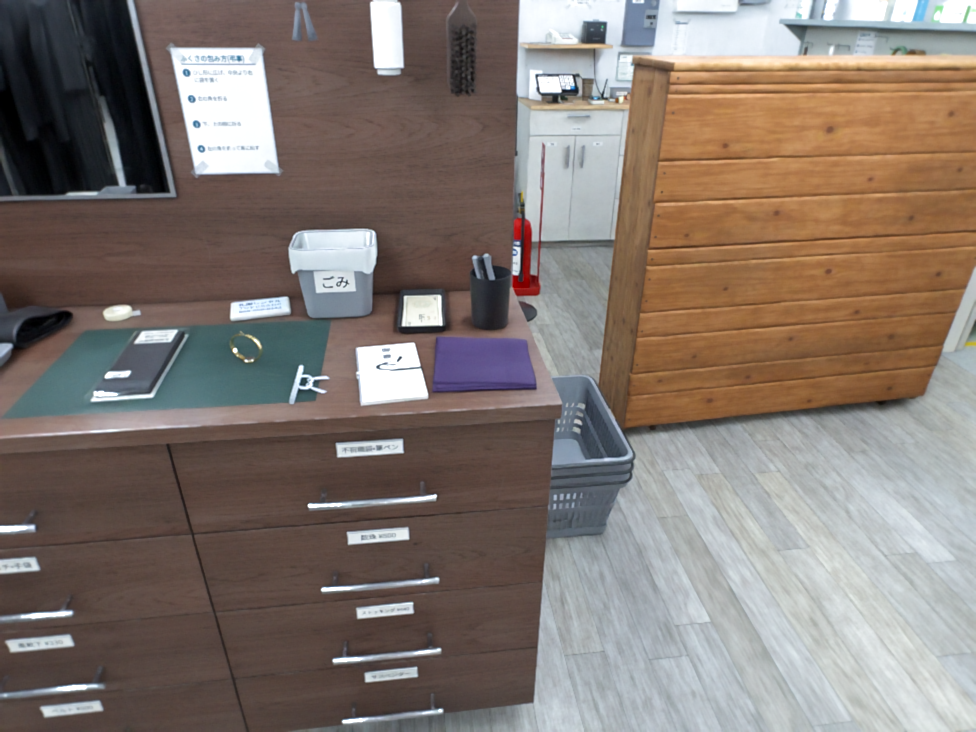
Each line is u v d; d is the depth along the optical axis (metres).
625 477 1.867
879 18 3.123
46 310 1.245
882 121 2.036
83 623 1.155
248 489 1.059
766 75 1.894
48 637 1.158
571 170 4.167
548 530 1.972
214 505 1.066
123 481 1.021
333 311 1.306
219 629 1.211
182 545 1.098
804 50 3.825
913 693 1.549
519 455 1.097
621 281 2.348
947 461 2.360
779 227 2.147
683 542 1.984
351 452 1.048
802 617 1.741
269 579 1.160
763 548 1.965
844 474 2.286
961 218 2.272
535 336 3.232
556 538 1.993
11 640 1.151
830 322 2.386
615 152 4.148
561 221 4.324
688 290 2.195
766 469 2.307
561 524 1.962
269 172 1.278
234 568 1.137
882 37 3.226
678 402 2.422
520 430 1.072
